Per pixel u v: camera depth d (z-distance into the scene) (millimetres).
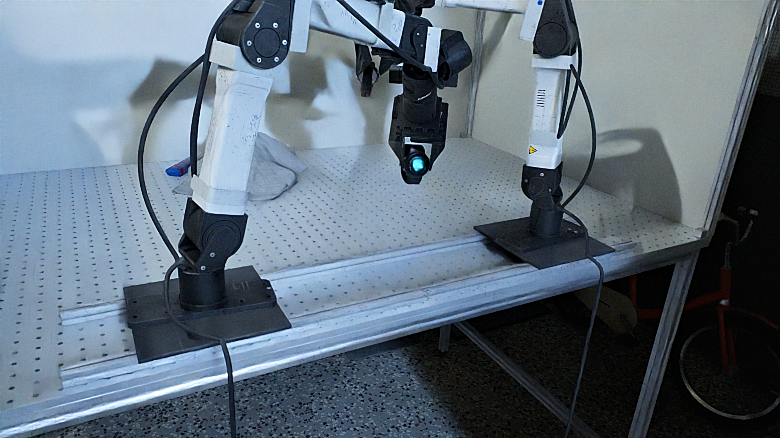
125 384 692
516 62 1719
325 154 1666
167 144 1499
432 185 1458
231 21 709
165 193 1289
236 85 703
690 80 1242
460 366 2211
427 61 847
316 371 2130
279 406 1942
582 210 1351
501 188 1469
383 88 1752
